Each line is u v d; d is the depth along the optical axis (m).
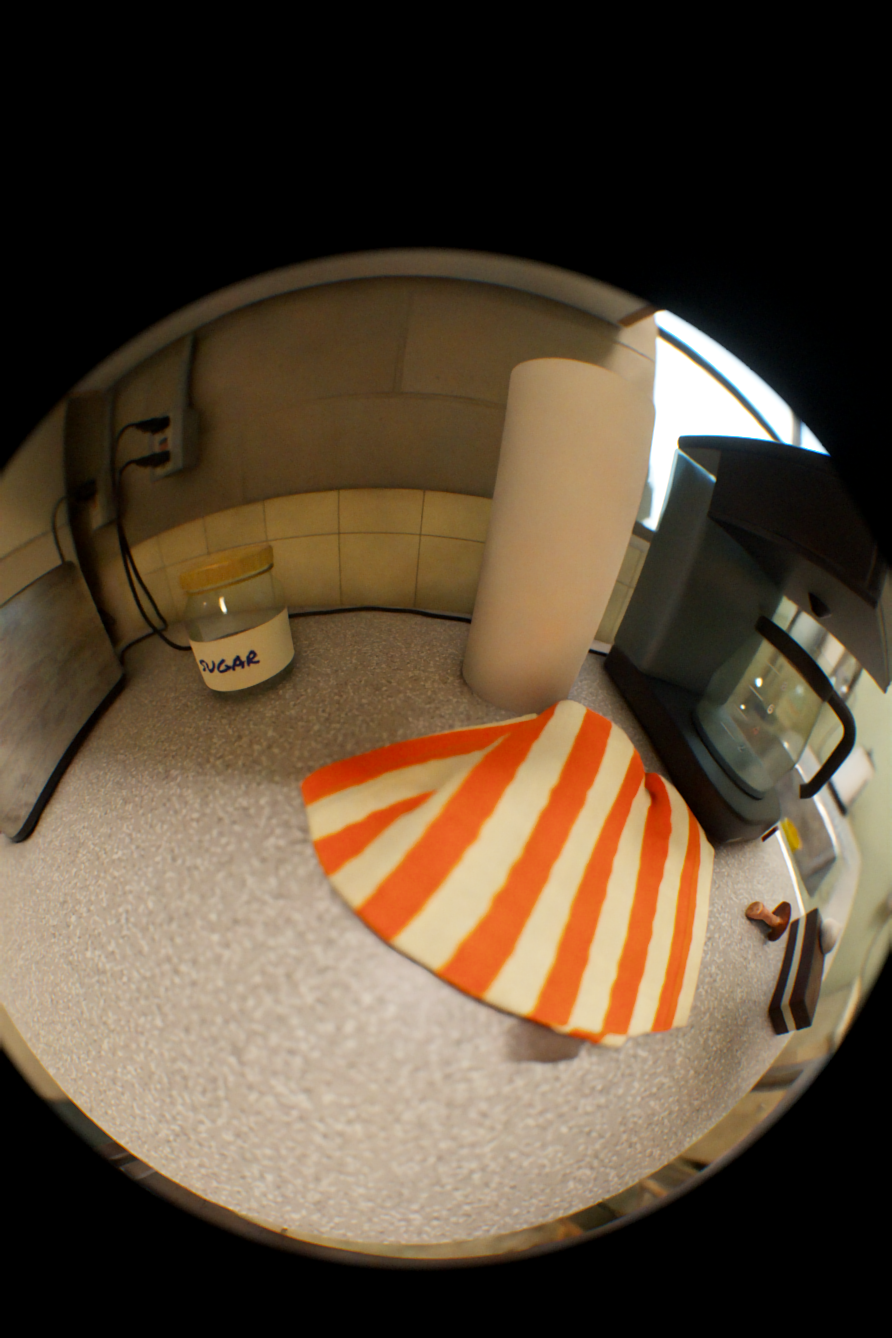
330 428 0.185
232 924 0.114
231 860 0.137
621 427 0.061
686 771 0.181
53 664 0.112
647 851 0.148
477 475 0.240
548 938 0.112
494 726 0.222
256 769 0.180
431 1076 0.077
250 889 0.128
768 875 0.131
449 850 0.128
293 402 0.144
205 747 0.188
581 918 0.123
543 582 0.157
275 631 0.204
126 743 0.181
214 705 0.220
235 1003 0.087
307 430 0.182
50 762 0.122
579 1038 0.085
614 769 0.160
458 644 0.315
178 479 0.184
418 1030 0.093
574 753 0.162
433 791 0.178
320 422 0.176
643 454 0.073
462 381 0.134
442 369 0.121
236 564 0.147
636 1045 0.074
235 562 0.145
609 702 0.274
